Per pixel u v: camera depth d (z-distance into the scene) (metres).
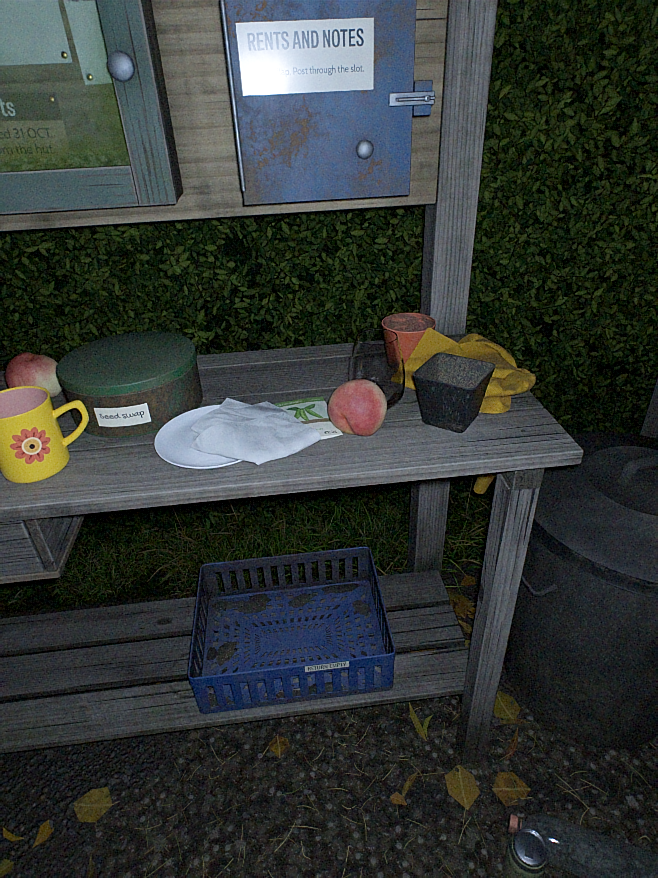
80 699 1.136
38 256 1.363
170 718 1.094
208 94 0.827
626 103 1.159
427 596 1.327
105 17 0.692
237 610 1.314
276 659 1.192
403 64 0.712
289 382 0.930
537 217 1.360
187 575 1.671
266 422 0.772
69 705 1.126
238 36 0.677
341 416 0.746
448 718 1.269
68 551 0.807
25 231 1.246
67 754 1.235
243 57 0.689
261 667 1.177
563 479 1.069
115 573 1.678
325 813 1.114
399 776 1.167
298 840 1.076
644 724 1.145
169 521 1.721
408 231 1.292
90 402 0.773
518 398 0.852
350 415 0.734
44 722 1.097
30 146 0.836
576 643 1.062
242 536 1.729
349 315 1.500
